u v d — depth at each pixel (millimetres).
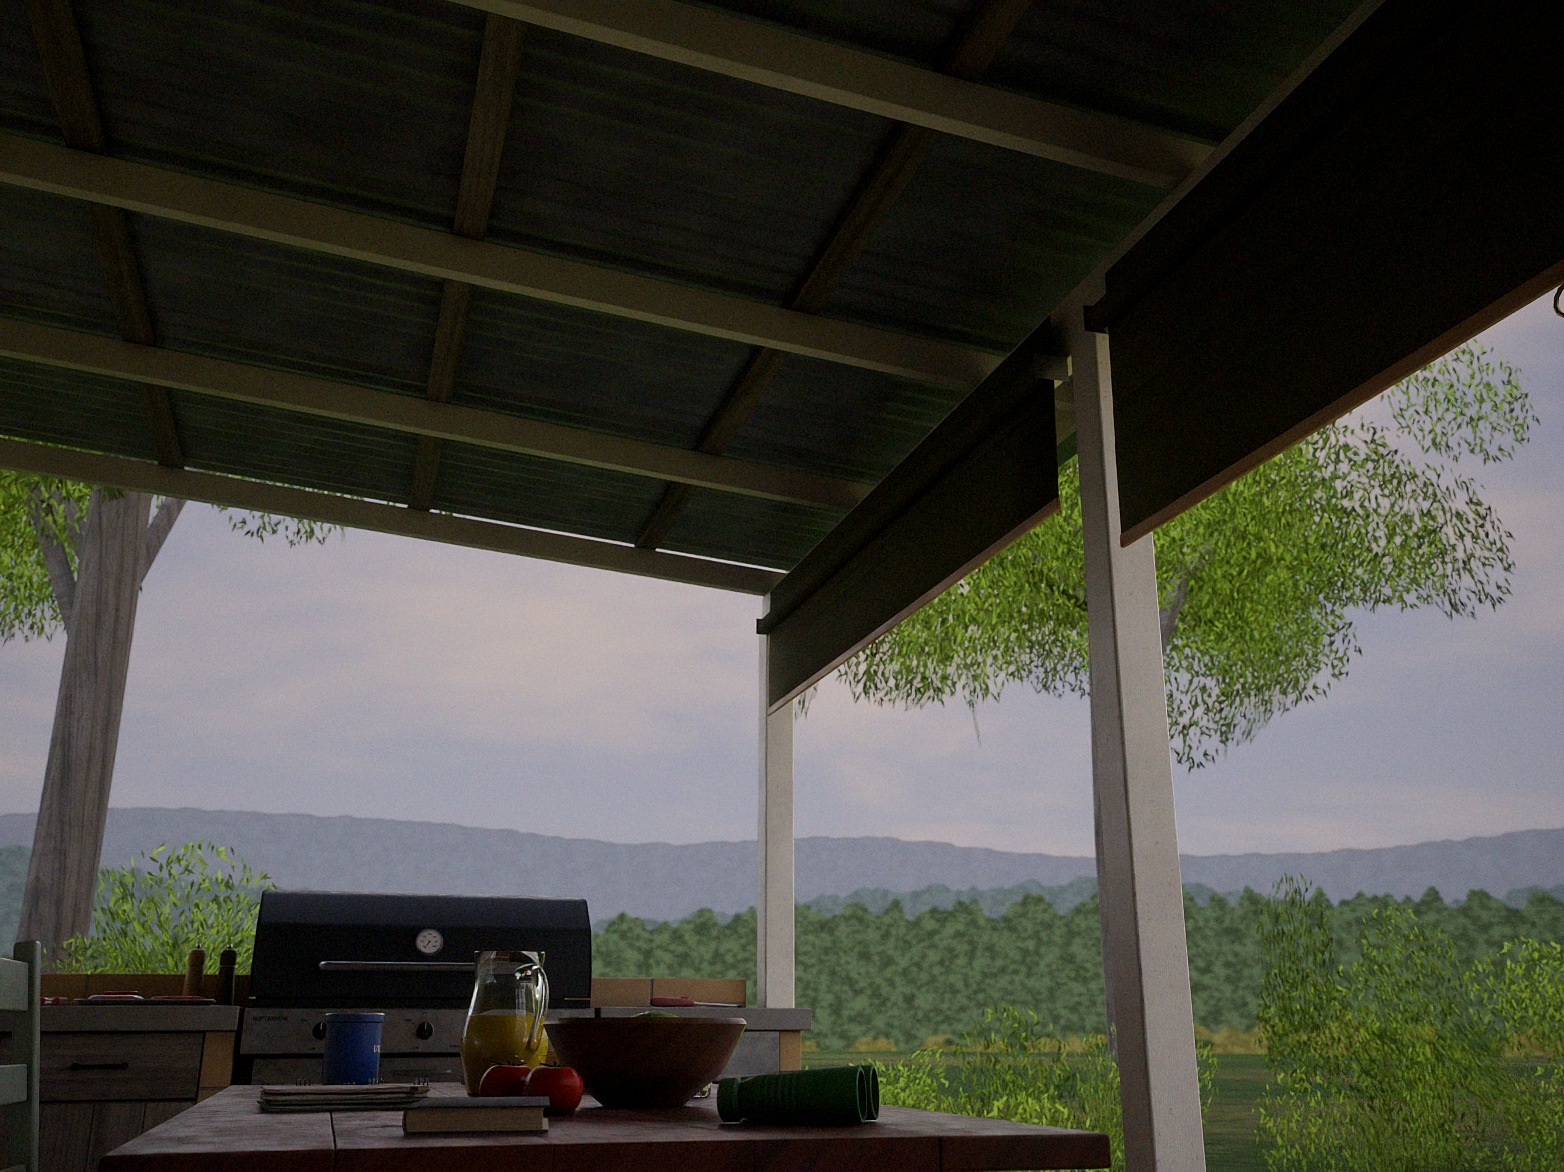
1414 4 1964
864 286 3320
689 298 3301
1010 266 3215
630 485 4580
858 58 2503
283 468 4703
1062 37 2494
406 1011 3805
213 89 2820
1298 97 2268
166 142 3002
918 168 2881
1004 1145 1290
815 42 2486
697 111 2765
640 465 4128
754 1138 1240
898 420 4005
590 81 2710
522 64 2678
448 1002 3912
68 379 4154
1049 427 2986
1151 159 2631
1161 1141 2418
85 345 3770
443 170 3013
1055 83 2624
